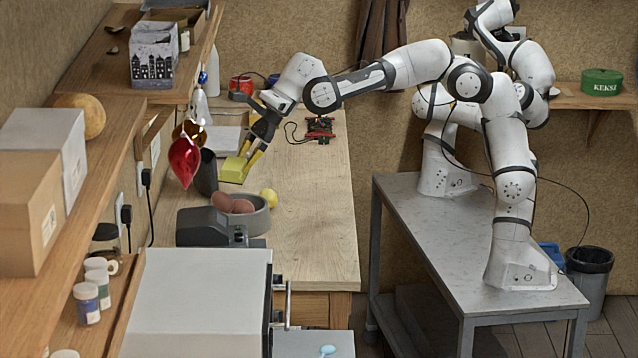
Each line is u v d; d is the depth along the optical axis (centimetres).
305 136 393.1
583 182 467.4
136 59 197.8
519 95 361.3
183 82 204.7
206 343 236.2
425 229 374.1
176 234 292.2
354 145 458.3
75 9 218.4
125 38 232.2
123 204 272.4
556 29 436.3
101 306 189.4
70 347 179.5
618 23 435.5
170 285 254.5
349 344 285.7
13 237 129.8
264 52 439.3
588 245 473.9
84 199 154.3
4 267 131.7
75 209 151.1
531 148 459.9
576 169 464.6
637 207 473.2
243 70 442.7
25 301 127.1
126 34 235.2
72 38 215.8
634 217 475.4
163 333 234.9
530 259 332.3
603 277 462.1
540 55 369.0
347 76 301.5
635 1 431.5
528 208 328.3
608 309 482.9
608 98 426.5
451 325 398.7
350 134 456.0
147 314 241.9
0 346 117.9
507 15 382.5
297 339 287.6
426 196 400.3
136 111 189.2
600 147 460.0
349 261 305.7
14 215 128.2
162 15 219.5
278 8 431.1
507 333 462.5
